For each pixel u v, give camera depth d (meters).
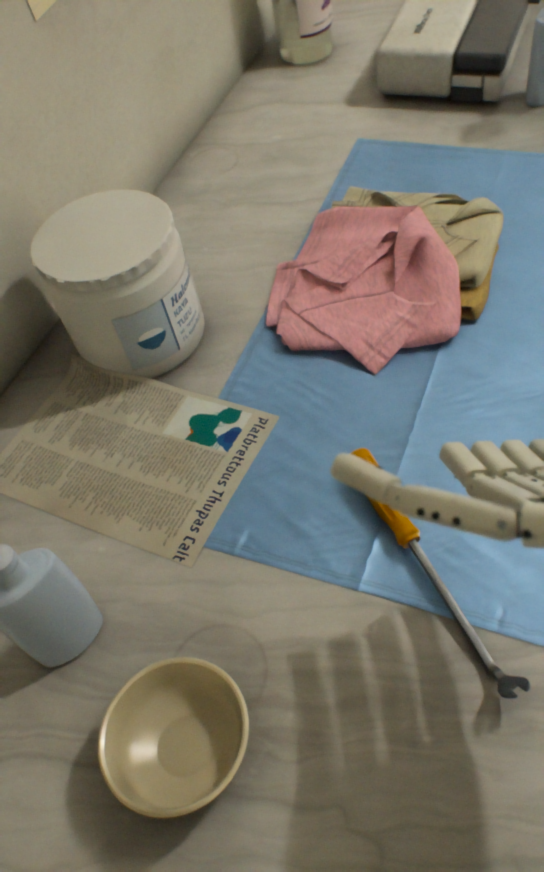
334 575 0.521
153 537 0.561
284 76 0.969
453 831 0.416
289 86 0.952
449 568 0.512
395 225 0.708
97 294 0.583
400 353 0.641
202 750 0.456
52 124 0.673
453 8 0.888
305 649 0.492
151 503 0.580
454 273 0.641
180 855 0.427
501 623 0.484
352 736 0.454
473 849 0.409
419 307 0.639
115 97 0.750
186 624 0.515
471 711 0.454
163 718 0.468
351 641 0.491
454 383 0.612
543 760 0.432
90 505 0.588
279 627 0.504
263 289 0.718
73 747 0.473
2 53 0.603
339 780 0.440
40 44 0.640
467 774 0.433
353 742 0.452
